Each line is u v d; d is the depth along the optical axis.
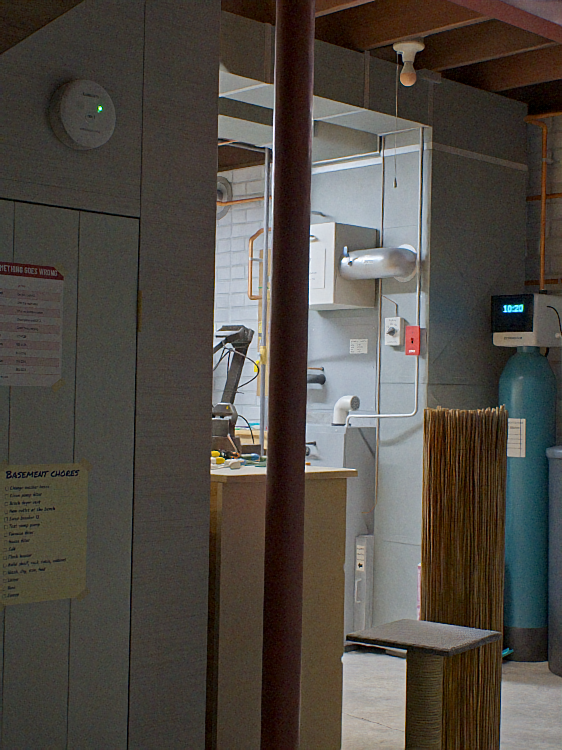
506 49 4.544
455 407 4.921
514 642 4.865
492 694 3.074
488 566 3.067
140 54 2.687
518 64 4.995
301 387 2.814
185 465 2.781
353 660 4.824
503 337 4.947
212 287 2.834
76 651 2.576
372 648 5.061
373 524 5.072
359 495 5.012
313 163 5.381
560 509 4.614
